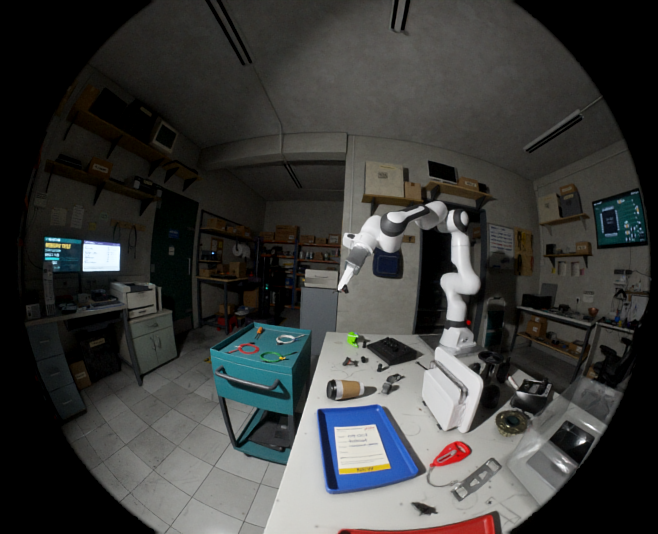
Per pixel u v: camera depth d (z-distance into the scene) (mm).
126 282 1229
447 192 2148
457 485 145
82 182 568
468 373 336
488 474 133
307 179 3883
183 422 816
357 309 2268
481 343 2151
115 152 884
